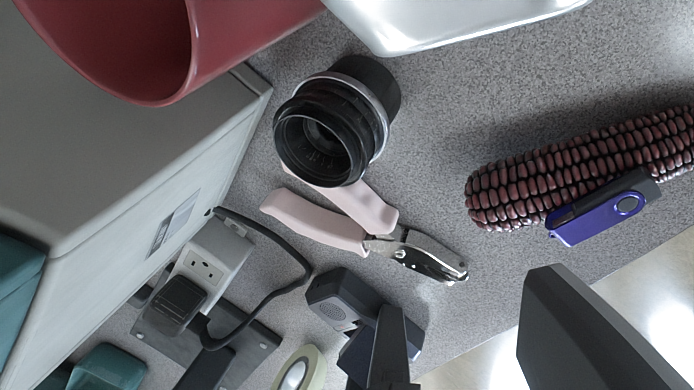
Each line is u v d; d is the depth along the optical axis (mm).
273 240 268
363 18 91
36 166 117
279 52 210
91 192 119
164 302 265
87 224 113
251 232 288
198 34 94
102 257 137
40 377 179
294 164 159
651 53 163
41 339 146
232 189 272
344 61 189
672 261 1293
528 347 55
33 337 138
